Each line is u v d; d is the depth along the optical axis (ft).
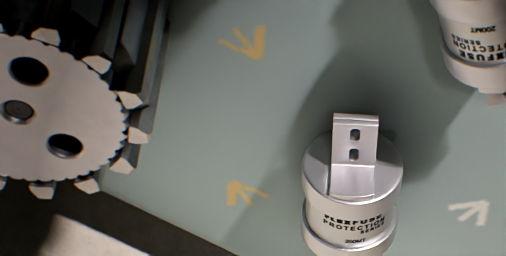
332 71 1.032
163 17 0.940
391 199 1.052
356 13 0.977
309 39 1.002
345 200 1.030
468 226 1.208
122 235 1.299
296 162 1.132
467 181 1.150
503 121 1.080
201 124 1.090
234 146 1.114
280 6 0.972
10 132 0.897
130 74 0.865
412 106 1.066
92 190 0.946
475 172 1.139
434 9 0.972
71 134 0.897
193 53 1.017
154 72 0.911
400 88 1.047
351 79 1.039
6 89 0.859
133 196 1.178
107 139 0.901
